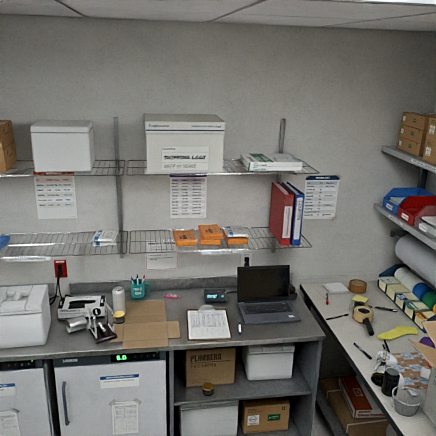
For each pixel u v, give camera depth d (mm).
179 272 2963
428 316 2610
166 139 2327
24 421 2492
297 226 2609
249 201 2873
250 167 2483
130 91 2550
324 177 2894
